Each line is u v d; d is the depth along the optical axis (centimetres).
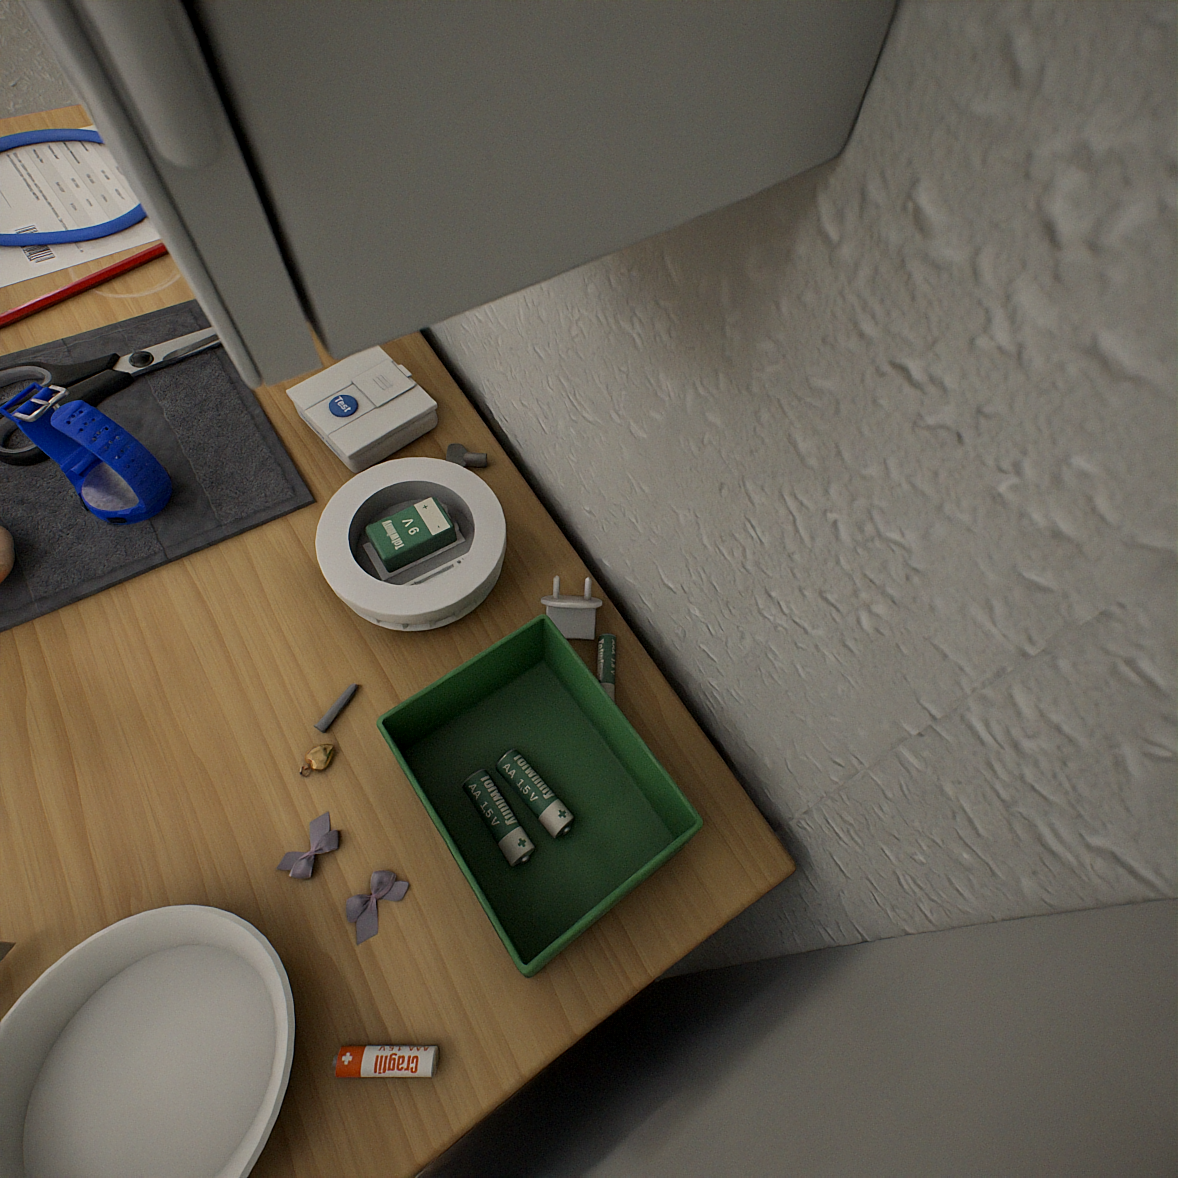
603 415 37.9
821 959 42.4
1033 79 14.8
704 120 15.5
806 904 44.8
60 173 62.8
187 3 10.4
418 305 14.9
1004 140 15.6
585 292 33.6
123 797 39.8
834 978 36.2
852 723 30.6
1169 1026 15.3
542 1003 36.0
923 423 20.3
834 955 41.0
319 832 39.0
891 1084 20.9
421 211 13.4
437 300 15.1
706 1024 48.2
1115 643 18.6
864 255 19.6
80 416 41.0
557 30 12.4
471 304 15.7
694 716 46.7
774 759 39.0
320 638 44.3
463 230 14.2
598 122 14.1
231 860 38.4
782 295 22.8
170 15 9.8
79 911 37.3
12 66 140.5
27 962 36.3
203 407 51.8
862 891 37.3
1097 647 19.1
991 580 20.9
